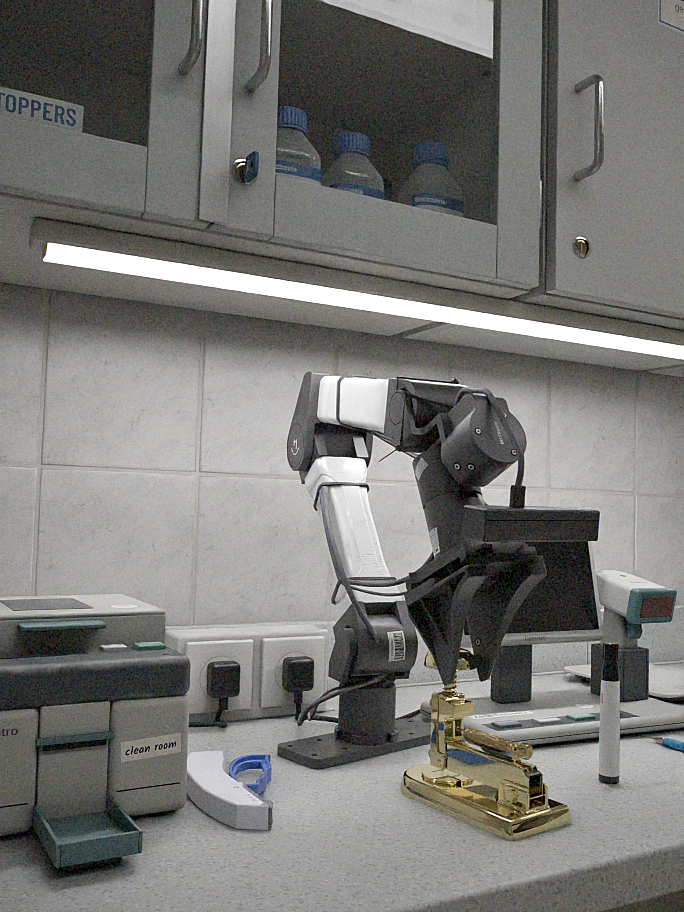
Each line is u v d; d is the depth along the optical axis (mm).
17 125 730
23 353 1054
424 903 567
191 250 859
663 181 1102
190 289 1048
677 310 1105
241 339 1190
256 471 1193
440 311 1005
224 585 1165
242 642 1030
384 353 1299
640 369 1524
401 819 720
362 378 973
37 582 1052
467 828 703
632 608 1070
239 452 1182
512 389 1412
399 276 963
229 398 1179
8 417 1043
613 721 833
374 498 1280
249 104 833
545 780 836
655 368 1533
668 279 1099
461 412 765
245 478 1186
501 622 770
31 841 649
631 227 1071
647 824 723
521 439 748
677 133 1118
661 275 1093
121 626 766
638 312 1100
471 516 681
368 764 873
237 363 1186
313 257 899
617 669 838
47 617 735
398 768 862
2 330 1044
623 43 1078
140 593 1111
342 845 660
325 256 894
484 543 747
